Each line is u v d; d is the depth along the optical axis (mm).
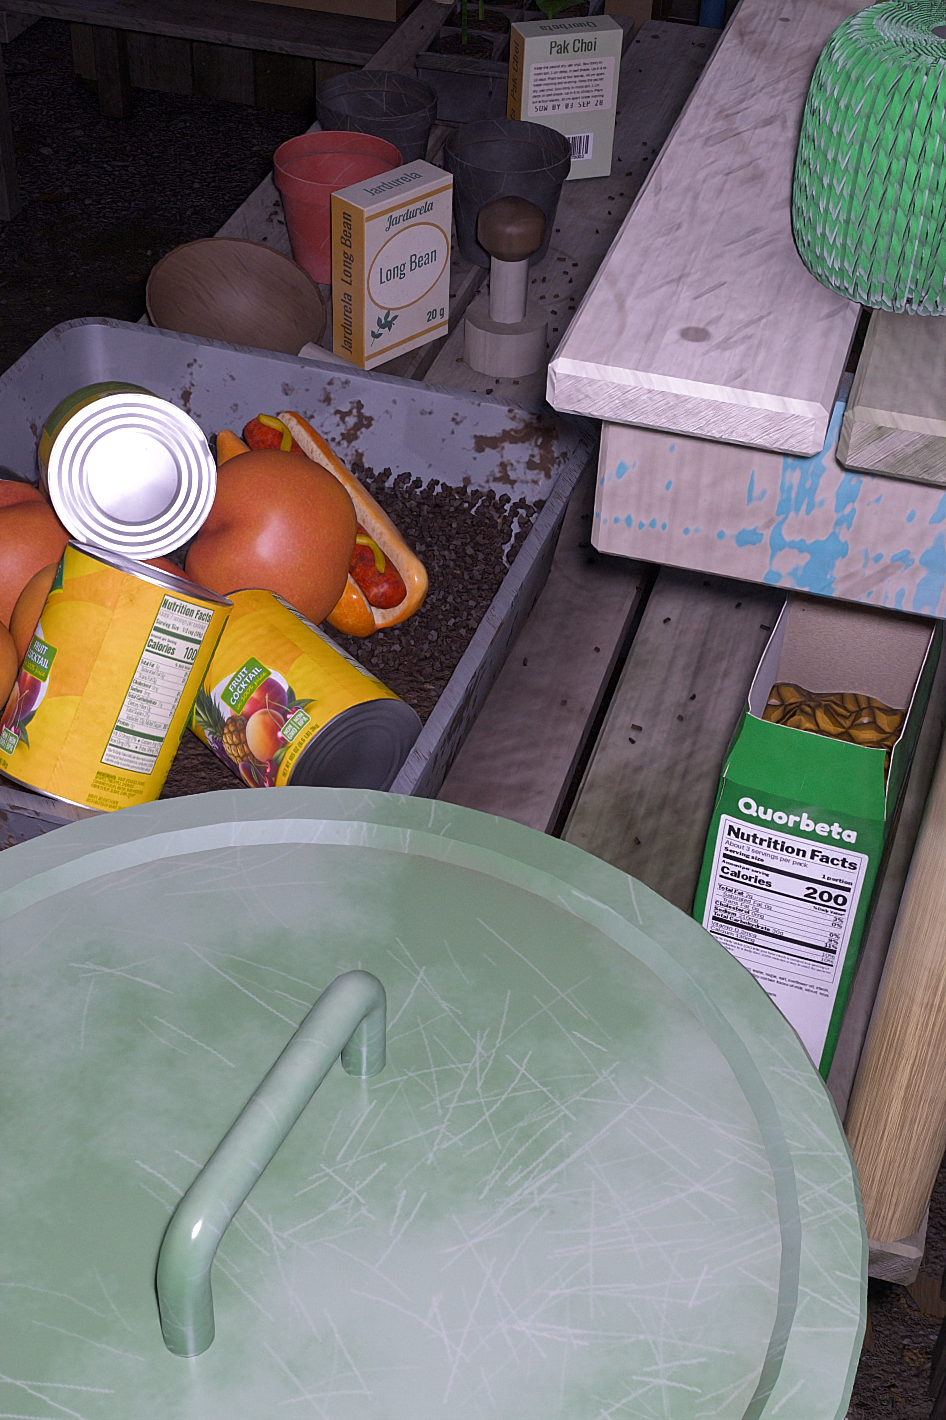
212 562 905
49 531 931
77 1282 478
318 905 580
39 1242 486
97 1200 496
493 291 1254
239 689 847
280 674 841
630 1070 536
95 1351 463
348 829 600
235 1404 454
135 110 3632
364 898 583
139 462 871
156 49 3576
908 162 547
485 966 564
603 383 557
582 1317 475
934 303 576
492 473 1083
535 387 1262
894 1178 738
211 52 3549
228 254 1242
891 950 689
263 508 898
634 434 610
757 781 716
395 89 1457
